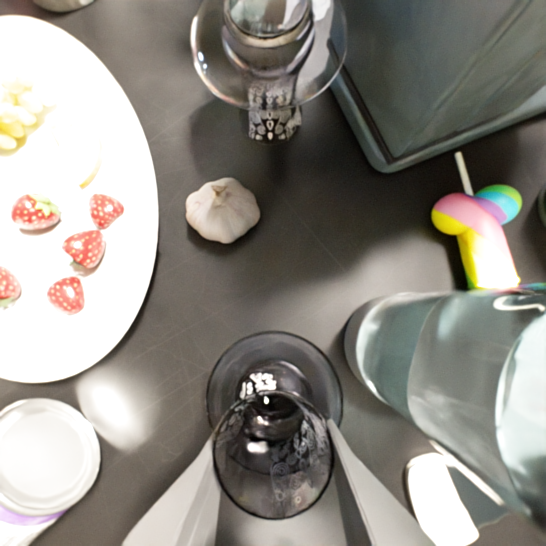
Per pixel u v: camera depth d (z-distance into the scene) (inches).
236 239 10.06
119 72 11.02
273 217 10.09
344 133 10.32
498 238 8.41
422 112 6.75
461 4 4.91
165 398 9.57
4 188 10.40
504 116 9.07
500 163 9.93
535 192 9.76
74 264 9.03
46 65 10.47
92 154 10.03
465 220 8.56
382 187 10.03
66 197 10.25
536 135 9.98
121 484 9.33
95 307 9.35
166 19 11.19
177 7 11.23
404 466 9.00
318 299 9.70
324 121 10.41
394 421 9.16
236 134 10.51
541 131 9.99
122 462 9.40
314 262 9.85
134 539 3.97
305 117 10.46
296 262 9.88
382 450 9.08
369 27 7.28
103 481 9.37
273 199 10.16
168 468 9.32
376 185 10.05
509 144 9.99
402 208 9.92
